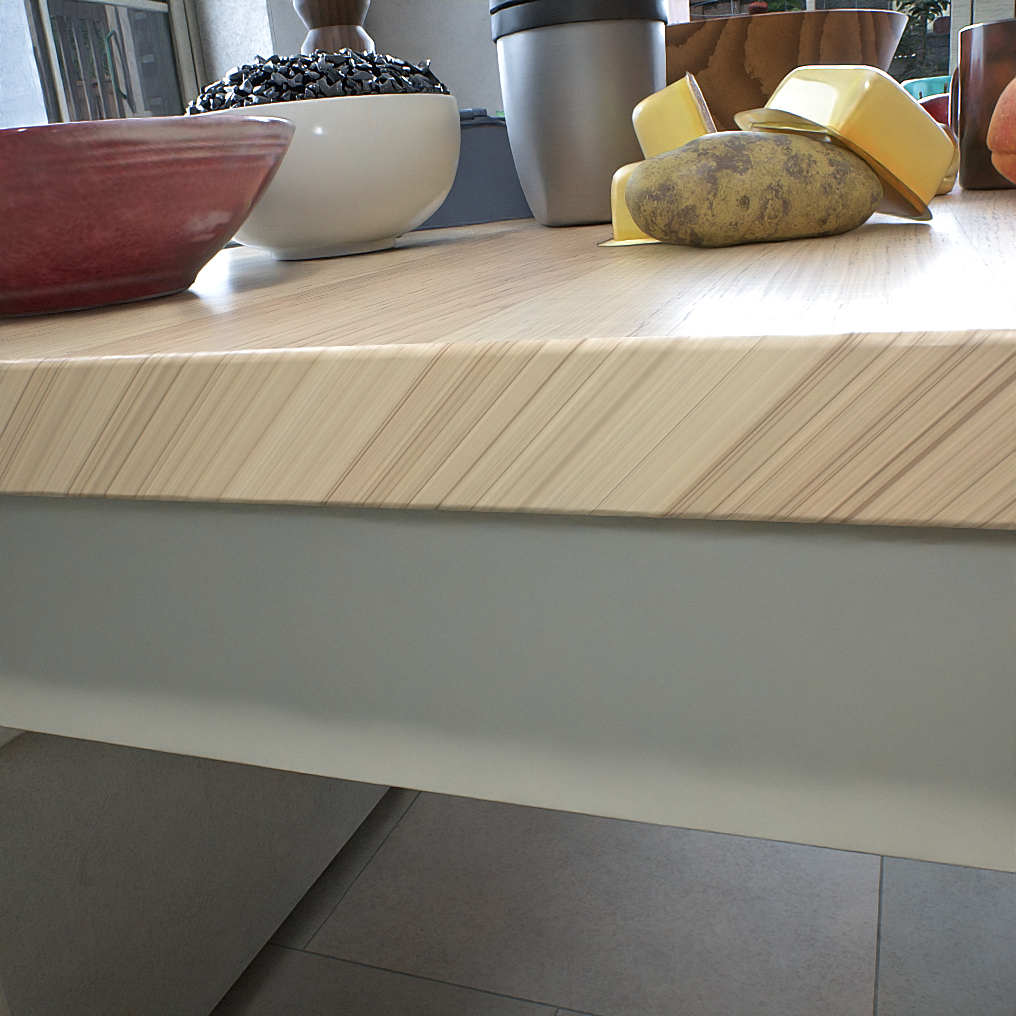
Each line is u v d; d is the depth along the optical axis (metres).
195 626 0.332
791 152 0.379
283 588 0.313
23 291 0.372
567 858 1.221
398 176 0.510
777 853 1.193
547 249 0.460
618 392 0.212
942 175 0.410
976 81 0.596
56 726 0.375
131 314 0.356
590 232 0.549
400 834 1.297
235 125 0.362
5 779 0.733
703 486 0.212
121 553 0.333
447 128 0.529
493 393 0.222
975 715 0.249
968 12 1.811
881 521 0.202
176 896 0.918
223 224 0.399
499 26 0.583
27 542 0.347
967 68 0.602
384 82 0.500
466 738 0.308
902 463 0.196
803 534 0.249
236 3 1.759
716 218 0.379
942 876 1.126
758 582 0.258
